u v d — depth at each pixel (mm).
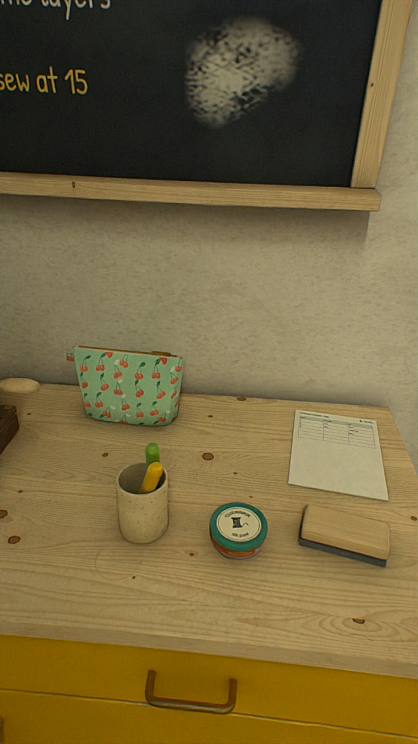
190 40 700
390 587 601
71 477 755
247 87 721
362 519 647
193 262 868
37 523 673
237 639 538
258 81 716
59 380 1016
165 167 783
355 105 720
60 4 695
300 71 706
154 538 646
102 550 636
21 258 894
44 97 752
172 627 548
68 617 556
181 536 659
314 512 655
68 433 852
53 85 743
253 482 755
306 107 727
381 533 628
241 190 737
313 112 729
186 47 705
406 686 577
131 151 777
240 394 993
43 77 739
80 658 611
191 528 672
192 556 631
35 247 882
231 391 992
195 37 698
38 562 618
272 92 721
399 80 714
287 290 878
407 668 528
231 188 740
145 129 760
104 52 717
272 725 644
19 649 612
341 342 918
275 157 762
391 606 579
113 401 861
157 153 774
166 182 773
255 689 609
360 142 733
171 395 845
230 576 607
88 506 703
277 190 735
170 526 674
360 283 860
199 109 740
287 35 688
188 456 805
